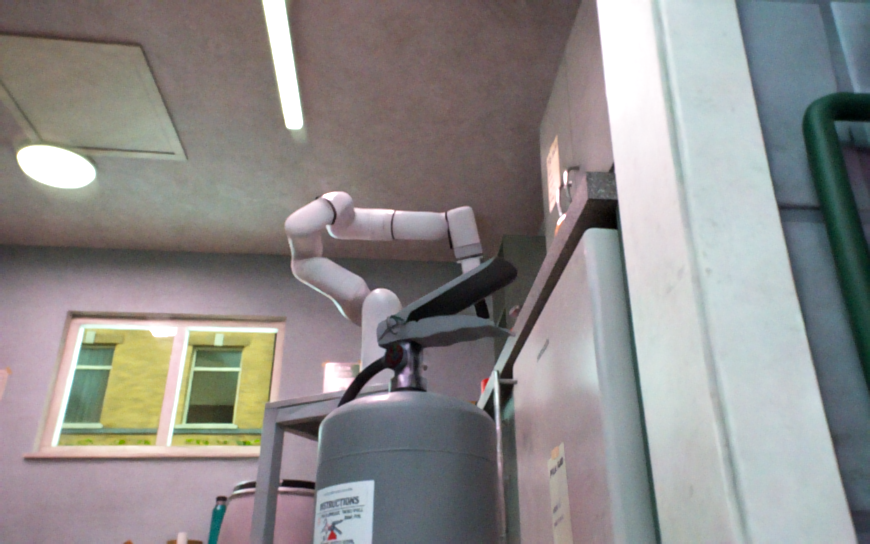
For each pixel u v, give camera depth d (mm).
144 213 4046
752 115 594
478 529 736
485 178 3743
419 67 3004
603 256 915
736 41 625
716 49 620
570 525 954
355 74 3040
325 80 3073
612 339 869
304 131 3383
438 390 4237
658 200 607
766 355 506
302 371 4207
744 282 529
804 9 669
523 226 4197
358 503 724
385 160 3593
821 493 470
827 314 541
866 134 617
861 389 519
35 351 4114
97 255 4385
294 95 3068
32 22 2803
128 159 3587
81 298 4265
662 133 604
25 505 3787
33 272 4304
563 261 1081
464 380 4278
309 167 3646
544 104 3221
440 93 3148
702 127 584
